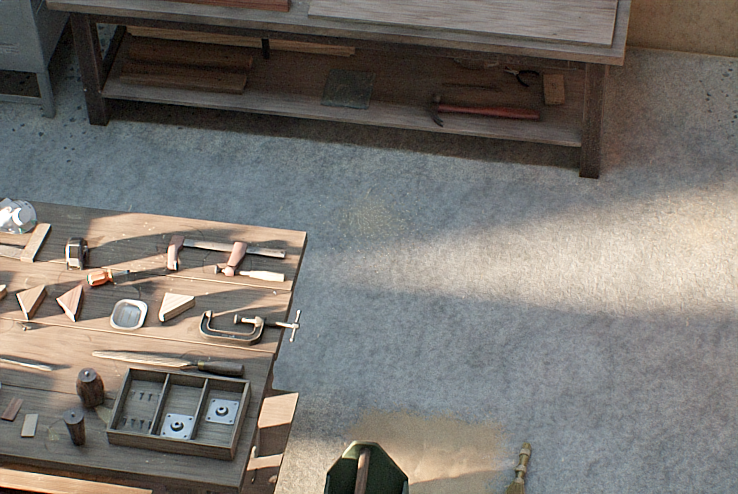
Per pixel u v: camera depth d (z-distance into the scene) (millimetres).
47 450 4601
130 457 4581
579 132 6093
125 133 6367
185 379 4690
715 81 6444
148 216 5090
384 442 5505
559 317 5797
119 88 6291
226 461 4566
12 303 4907
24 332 4843
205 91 6268
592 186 6145
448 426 5538
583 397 5598
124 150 6316
